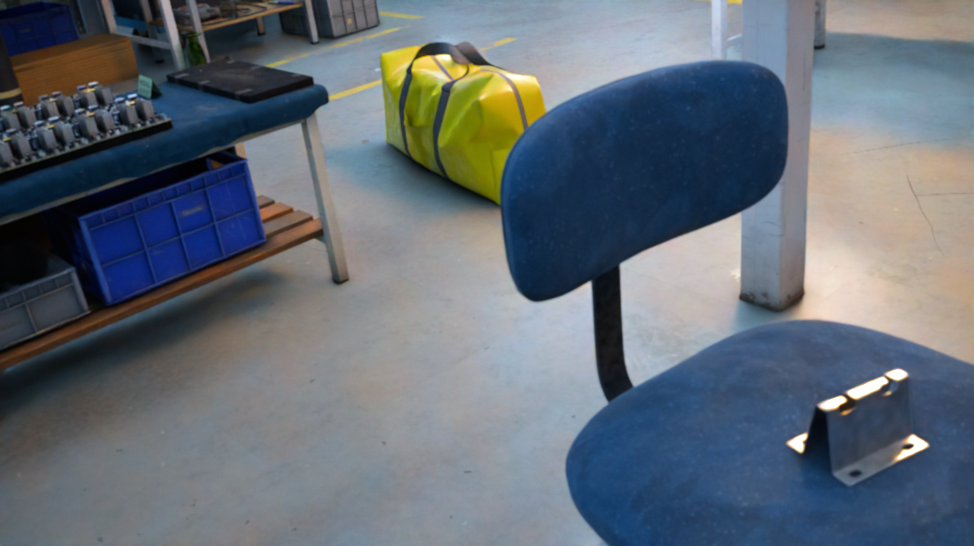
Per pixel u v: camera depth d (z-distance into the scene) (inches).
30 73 174.81
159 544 62.20
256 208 88.28
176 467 69.62
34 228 89.51
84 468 70.86
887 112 119.53
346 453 68.71
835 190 100.04
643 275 87.97
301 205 114.42
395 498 63.57
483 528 59.95
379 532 60.75
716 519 31.66
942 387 36.48
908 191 97.68
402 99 118.20
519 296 87.14
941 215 91.86
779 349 40.15
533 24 189.02
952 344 72.08
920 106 120.09
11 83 167.60
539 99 104.37
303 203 114.94
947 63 134.70
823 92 129.60
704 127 38.61
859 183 100.93
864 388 33.05
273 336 85.80
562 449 66.19
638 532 32.29
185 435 73.21
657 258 90.75
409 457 67.42
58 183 72.28
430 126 111.66
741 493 32.52
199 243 85.81
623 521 32.84
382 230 104.66
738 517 31.53
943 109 118.13
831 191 99.93
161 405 77.52
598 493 34.19
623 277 88.08
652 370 73.70
